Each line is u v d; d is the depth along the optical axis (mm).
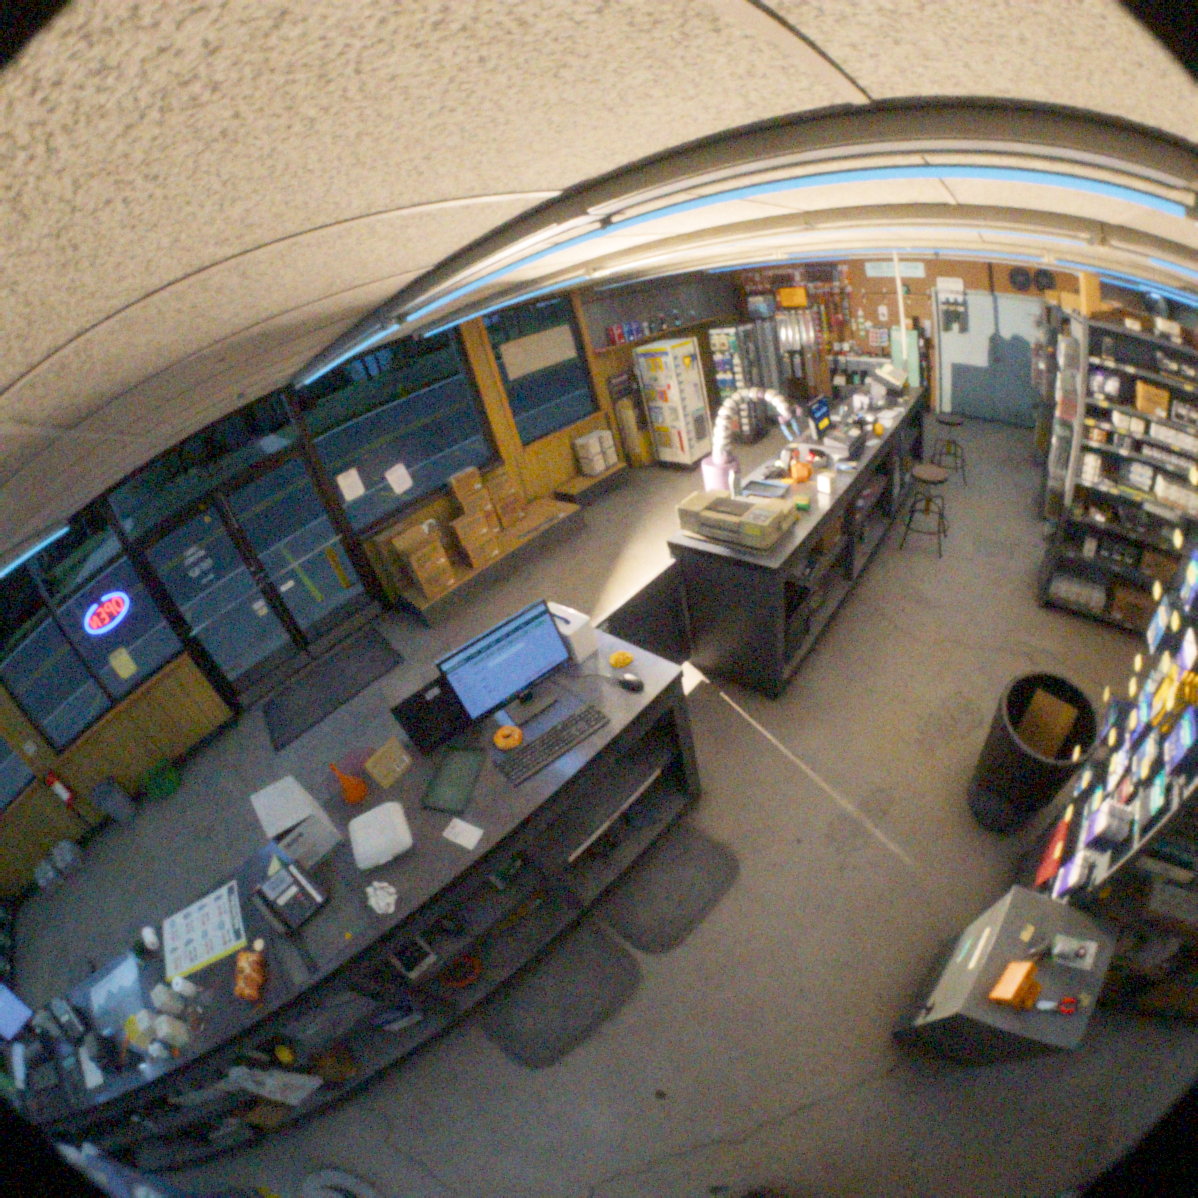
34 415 390
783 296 5698
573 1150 980
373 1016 1275
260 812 1374
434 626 4549
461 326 4627
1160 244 428
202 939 1107
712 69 294
